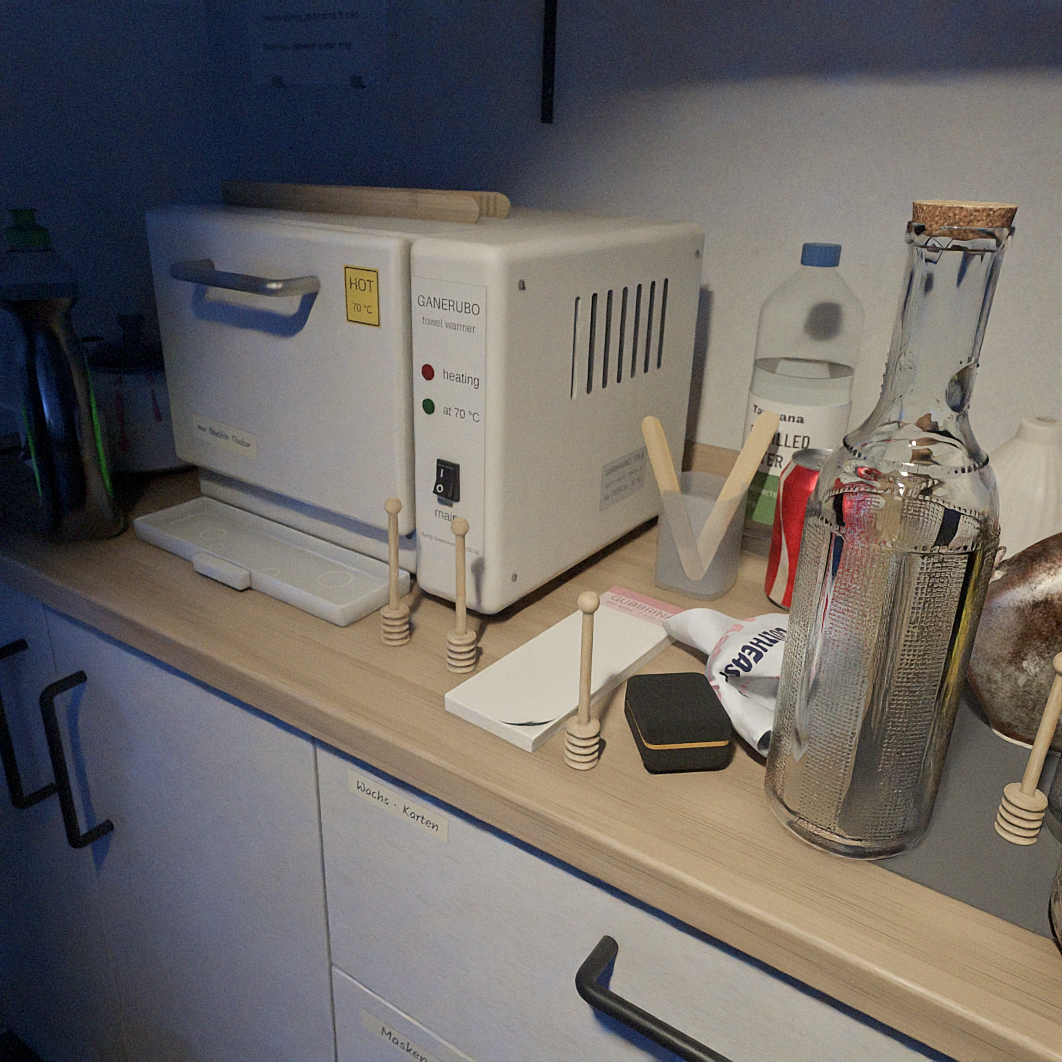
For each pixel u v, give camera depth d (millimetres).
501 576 658
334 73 1066
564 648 635
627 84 885
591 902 522
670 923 493
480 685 589
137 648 693
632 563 794
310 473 731
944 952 421
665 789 519
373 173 1089
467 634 620
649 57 866
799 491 677
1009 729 558
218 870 762
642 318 731
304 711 596
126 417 908
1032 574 528
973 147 743
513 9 927
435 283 599
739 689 571
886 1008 414
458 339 601
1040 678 534
